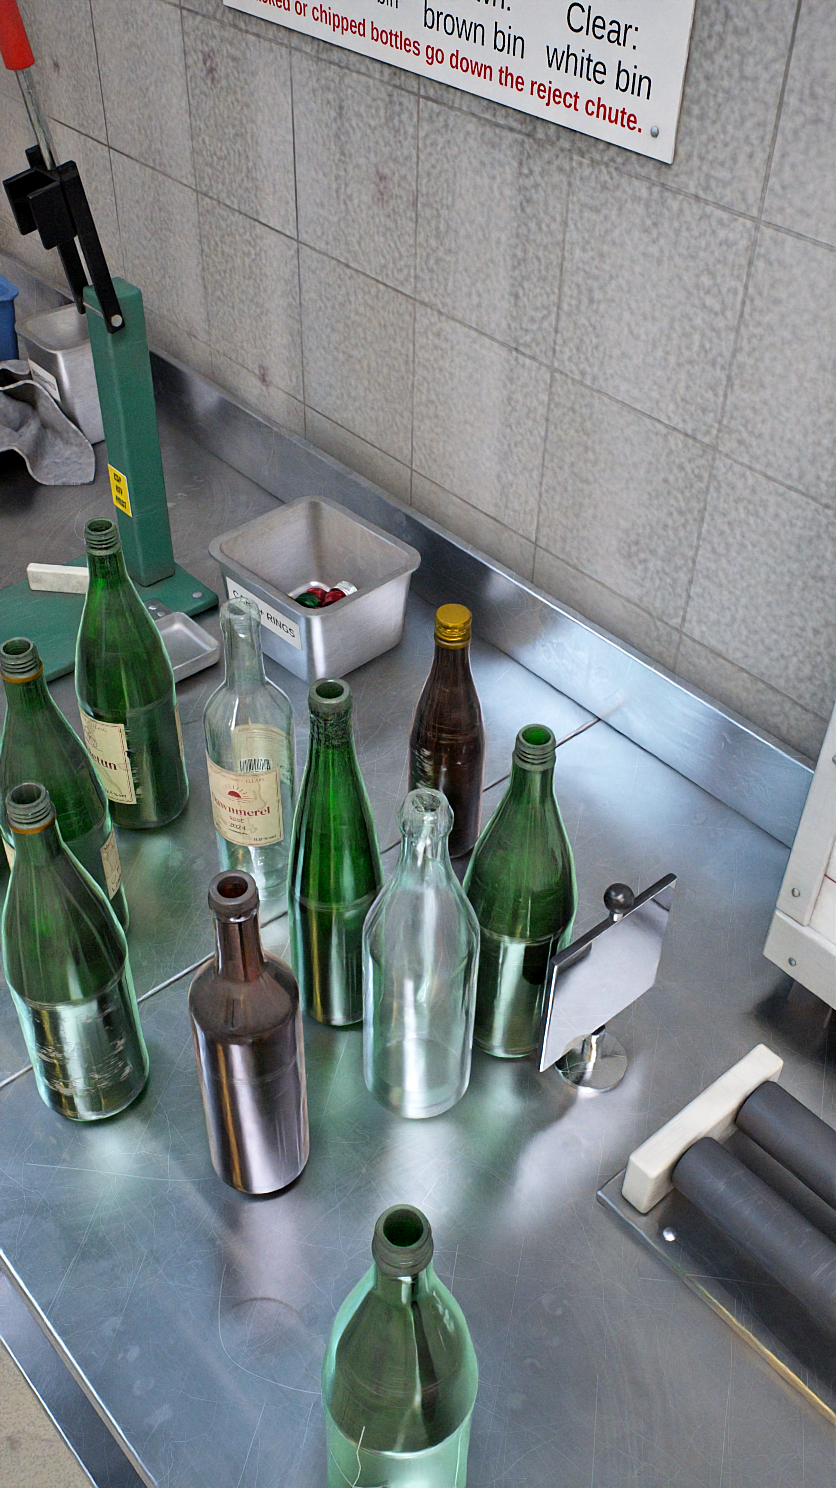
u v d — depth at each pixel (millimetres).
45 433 1793
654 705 1323
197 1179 1002
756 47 984
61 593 1527
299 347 1602
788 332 1069
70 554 1610
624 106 1091
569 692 1418
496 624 1465
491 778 1330
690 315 1137
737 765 1269
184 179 1635
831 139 970
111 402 1390
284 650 1428
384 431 1545
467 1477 851
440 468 1494
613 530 1324
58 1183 998
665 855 1256
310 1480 849
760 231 1049
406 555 1429
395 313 1437
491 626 1474
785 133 996
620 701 1360
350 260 1456
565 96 1132
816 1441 870
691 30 1019
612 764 1348
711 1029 1110
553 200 1198
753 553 1198
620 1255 963
